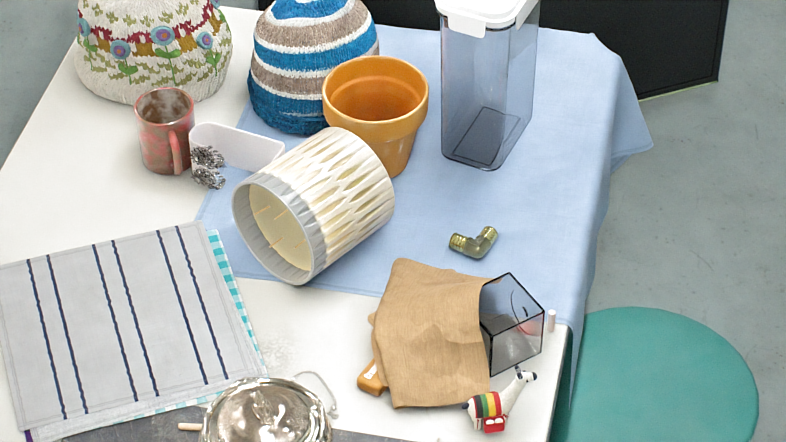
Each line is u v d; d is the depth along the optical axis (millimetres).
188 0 2461
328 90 2387
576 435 2457
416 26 3288
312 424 1966
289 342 2198
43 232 2342
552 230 2351
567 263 2302
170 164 2412
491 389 2143
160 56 2462
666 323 2618
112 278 2273
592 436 2455
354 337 2205
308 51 2412
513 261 2307
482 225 2357
